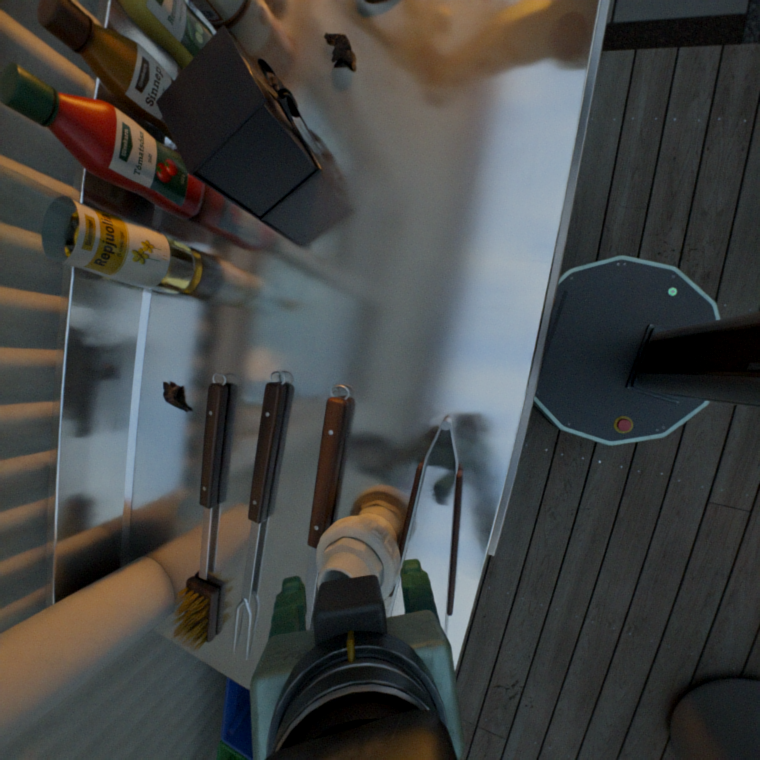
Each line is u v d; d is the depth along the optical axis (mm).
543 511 1100
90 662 353
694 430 952
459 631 332
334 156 359
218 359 420
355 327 358
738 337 479
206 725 901
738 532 920
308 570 374
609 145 996
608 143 996
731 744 783
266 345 395
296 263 379
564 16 281
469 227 316
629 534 1016
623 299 785
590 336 813
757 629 908
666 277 753
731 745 782
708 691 909
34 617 350
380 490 355
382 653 114
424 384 336
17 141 334
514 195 302
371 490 359
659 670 994
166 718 737
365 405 357
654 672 999
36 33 327
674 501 974
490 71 304
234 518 422
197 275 428
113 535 475
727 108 891
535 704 1122
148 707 660
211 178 307
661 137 956
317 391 375
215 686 902
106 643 371
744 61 872
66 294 369
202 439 434
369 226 349
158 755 719
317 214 368
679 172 938
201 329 428
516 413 309
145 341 464
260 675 118
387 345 347
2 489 382
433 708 102
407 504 346
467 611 329
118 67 300
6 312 350
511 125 300
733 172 894
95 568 456
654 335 749
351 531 300
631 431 789
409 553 347
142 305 455
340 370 365
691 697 931
